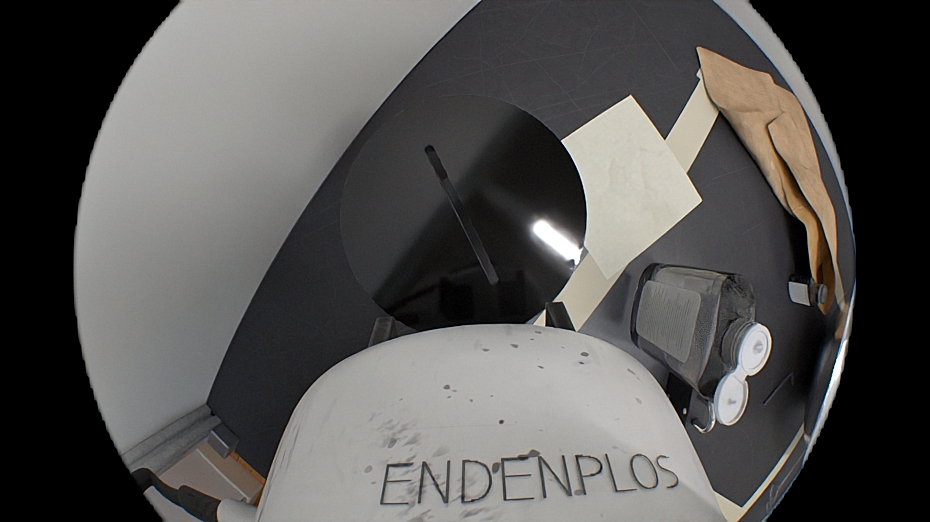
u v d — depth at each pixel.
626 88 0.294
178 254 0.183
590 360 0.053
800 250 0.289
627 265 0.306
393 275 0.153
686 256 0.302
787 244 0.291
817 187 0.239
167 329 0.207
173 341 0.223
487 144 0.147
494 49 0.299
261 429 0.339
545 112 0.301
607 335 0.311
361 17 0.189
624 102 0.295
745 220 0.294
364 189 0.151
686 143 0.294
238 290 0.292
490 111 0.146
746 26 0.254
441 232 0.151
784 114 0.261
